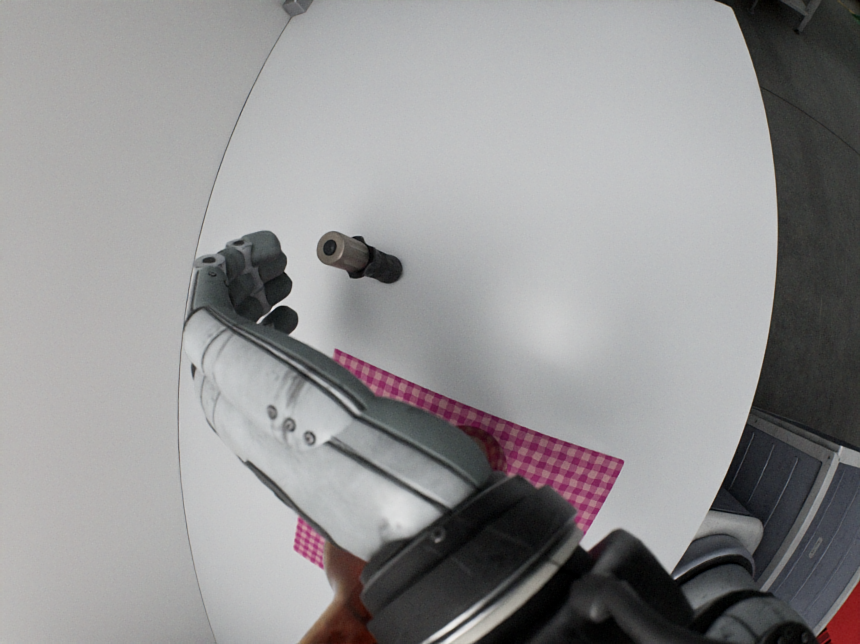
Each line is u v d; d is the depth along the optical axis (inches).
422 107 12.34
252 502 15.49
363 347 13.06
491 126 11.43
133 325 13.77
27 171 5.45
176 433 17.74
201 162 15.19
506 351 11.32
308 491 2.78
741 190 8.23
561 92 10.49
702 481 8.76
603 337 10.27
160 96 10.76
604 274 10.25
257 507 15.37
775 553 8.74
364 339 13.04
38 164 5.90
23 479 6.29
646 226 9.71
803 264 25.46
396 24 12.85
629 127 9.71
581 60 10.11
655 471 9.47
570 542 2.36
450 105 11.95
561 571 2.15
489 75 11.40
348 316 13.28
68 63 4.81
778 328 27.55
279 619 15.63
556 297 10.79
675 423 9.31
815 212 23.69
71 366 10.06
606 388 10.20
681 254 9.29
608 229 10.17
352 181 13.32
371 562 2.52
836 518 9.67
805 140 22.68
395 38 12.84
